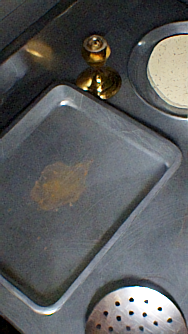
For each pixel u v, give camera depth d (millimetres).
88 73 852
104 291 688
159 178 764
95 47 780
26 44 761
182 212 735
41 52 799
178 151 744
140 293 663
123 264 705
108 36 913
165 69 841
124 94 847
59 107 843
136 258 707
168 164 769
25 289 697
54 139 814
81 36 859
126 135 800
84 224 738
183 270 694
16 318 680
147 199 711
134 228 729
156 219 733
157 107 827
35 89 842
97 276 699
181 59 853
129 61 855
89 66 882
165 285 686
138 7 942
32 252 724
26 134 818
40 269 710
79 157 794
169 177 726
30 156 802
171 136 799
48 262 714
